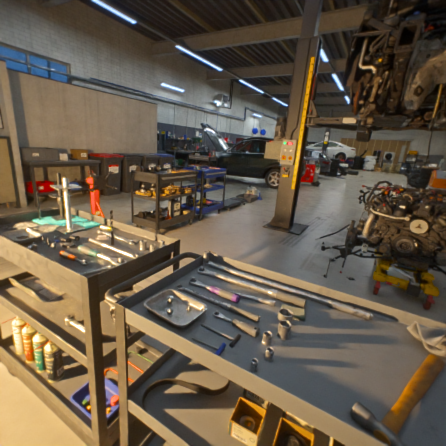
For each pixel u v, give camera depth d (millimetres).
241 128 18183
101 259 1027
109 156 5879
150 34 9757
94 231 1321
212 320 751
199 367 985
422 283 2644
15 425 1249
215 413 821
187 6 7578
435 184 7742
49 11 7243
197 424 786
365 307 845
